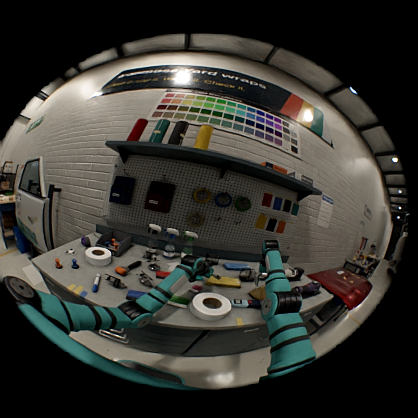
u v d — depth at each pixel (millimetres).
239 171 957
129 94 823
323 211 1093
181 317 357
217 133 955
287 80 824
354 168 1085
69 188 925
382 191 1332
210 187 990
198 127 940
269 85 851
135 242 1001
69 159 884
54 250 453
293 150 996
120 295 393
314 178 1049
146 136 926
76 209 956
